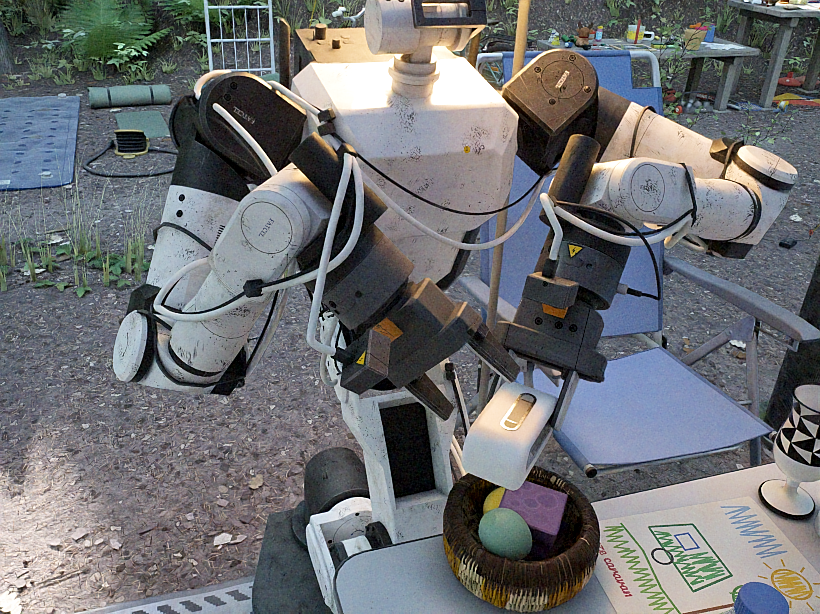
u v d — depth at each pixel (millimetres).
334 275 677
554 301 702
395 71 881
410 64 873
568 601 949
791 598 966
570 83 970
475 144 899
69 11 6332
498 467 703
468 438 713
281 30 931
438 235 886
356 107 863
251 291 670
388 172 877
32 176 3972
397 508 1095
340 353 654
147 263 3159
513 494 992
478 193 942
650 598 957
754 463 1785
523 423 724
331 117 840
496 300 1511
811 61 6531
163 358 791
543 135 973
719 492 1133
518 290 1934
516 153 1020
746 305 1733
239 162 843
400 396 1120
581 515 965
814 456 1029
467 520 1043
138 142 4379
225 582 1781
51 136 4561
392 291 683
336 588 951
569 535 1024
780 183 910
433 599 943
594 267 761
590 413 1767
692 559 1016
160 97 5302
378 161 863
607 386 1882
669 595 962
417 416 1161
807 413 1014
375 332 662
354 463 1643
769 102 5990
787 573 1002
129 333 810
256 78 842
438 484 1155
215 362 780
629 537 1045
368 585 957
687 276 1931
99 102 5154
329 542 1537
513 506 974
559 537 992
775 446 1077
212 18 5961
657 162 776
